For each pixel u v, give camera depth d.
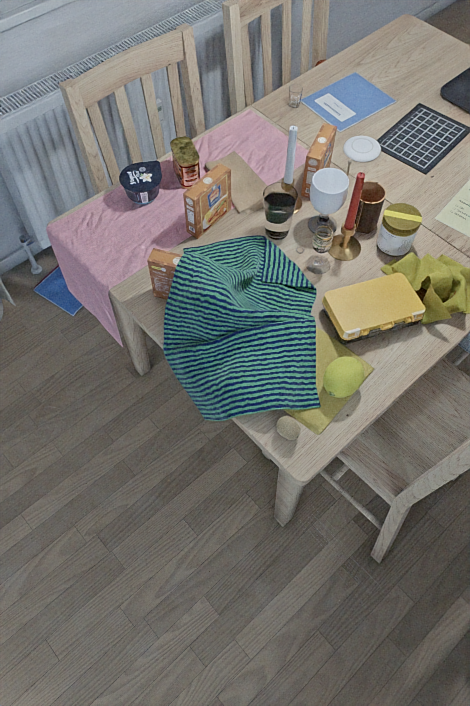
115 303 1.743
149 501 1.856
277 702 1.577
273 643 1.649
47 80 1.873
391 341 1.294
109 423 1.996
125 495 1.866
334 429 1.184
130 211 1.496
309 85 1.768
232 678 1.605
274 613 1.688
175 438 1.967
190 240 1.447
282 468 1.152
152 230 1.463
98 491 1.873
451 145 1.624
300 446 1.165
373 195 1.445
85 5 1.869
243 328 1.219
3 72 1.826
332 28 2.775
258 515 1.834
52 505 1.850
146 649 1.641
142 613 1.688
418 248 1.435
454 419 1.509
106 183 1.716
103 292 1.393
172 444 1.956
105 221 1.478
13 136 1.837
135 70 1.596
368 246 1.438
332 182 1.408
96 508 1.844
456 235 1.457
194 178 1.514
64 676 1.608
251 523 1.821
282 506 1.664
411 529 1.813
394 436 1.483
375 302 1.288
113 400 2.041
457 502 1.858
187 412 2.018
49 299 2.260
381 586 1.727
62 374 2.095
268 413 1.202
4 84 1.852
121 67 1.559
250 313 1.190
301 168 1.582
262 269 1.382
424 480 1.239
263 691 1.589
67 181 2.102
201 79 2.230
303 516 1.832
